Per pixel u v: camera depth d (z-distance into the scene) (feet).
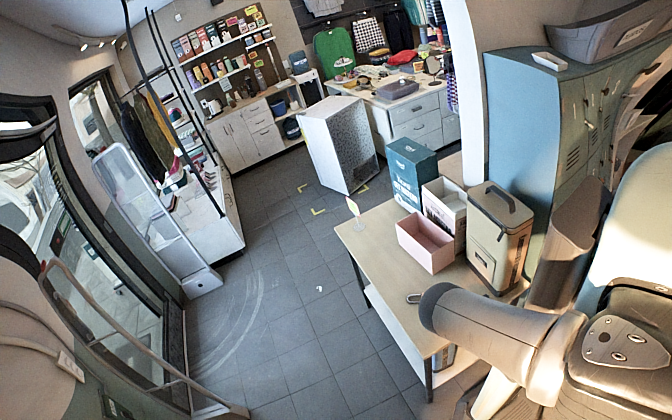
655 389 0.394
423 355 3.125
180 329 7.473
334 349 6.113
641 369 0.416
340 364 5.814
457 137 10.175
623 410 0.404
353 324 6.443
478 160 3.445
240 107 11.988
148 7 7.401
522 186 2.979
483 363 4.870
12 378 1.868
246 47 11.480
